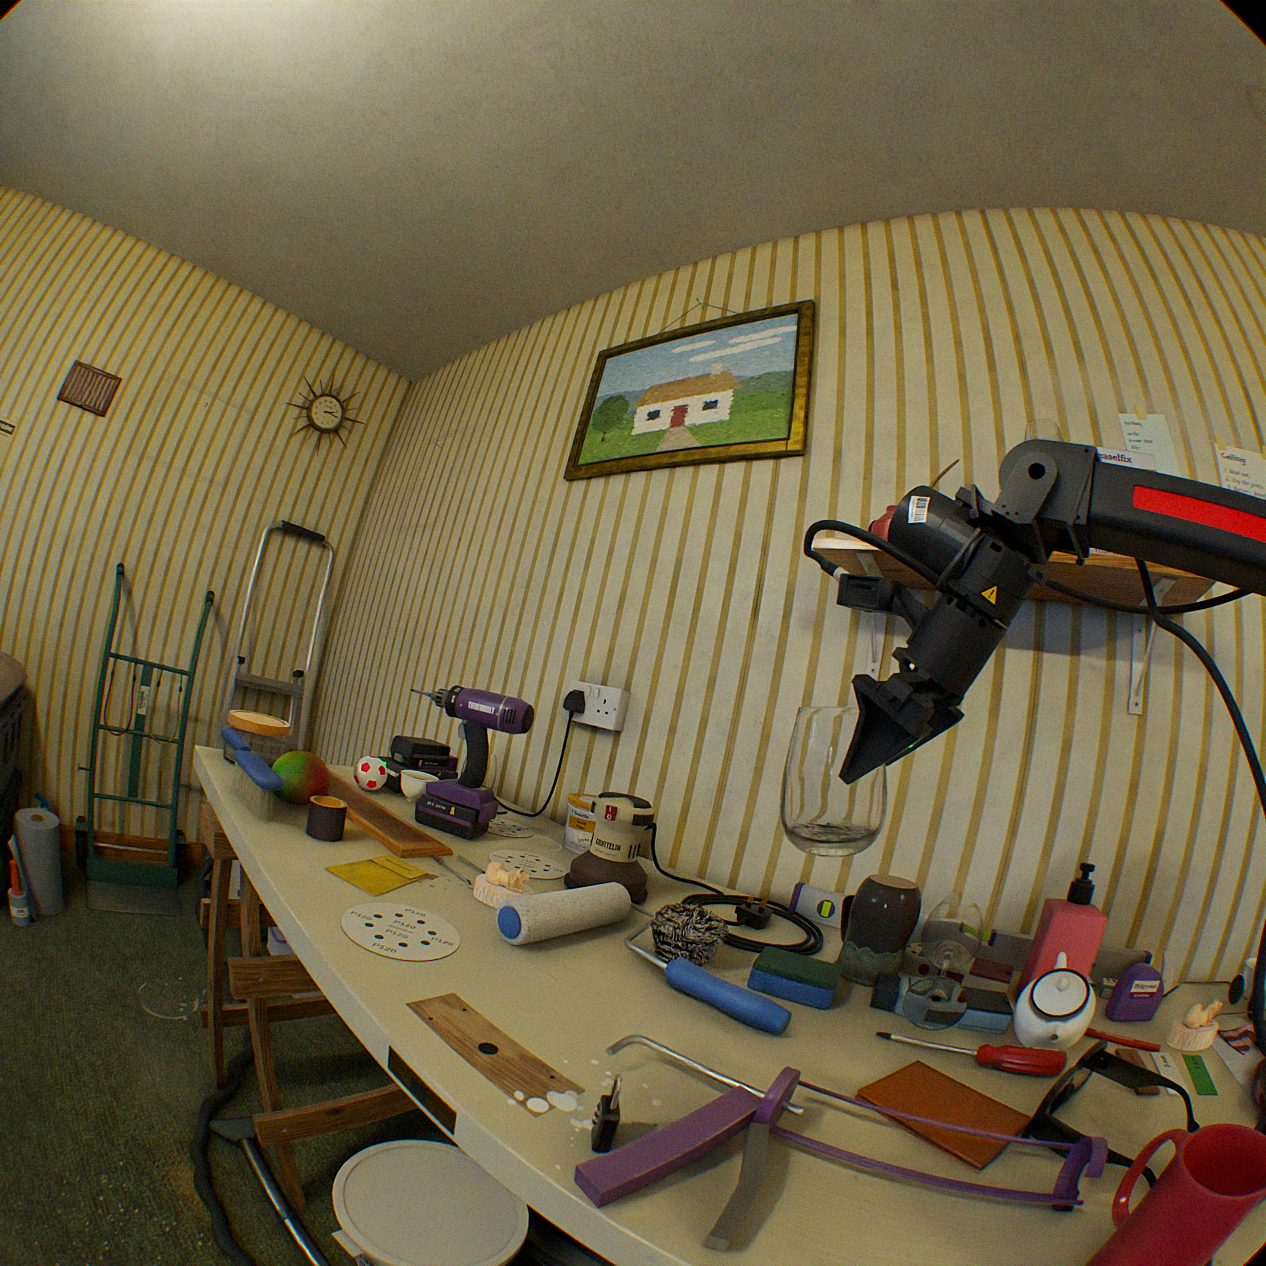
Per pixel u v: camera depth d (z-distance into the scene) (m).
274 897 0.445
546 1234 0.551
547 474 1.467
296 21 0.448
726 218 1.131
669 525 1.165
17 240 0.616
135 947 0.967
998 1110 0.230
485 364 1.893
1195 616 0.500
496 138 0.940
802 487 0.989
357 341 1.975
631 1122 0.256
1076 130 0.443
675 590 1.117
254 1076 0.767
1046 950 0.421
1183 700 0.498
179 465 1.525
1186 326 0.497
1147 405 0.573
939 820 0.714
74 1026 0.540
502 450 1.642
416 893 0.563
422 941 0.449
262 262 1.400
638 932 0.542
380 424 2.216
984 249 0.800
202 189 0.954
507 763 1.301
